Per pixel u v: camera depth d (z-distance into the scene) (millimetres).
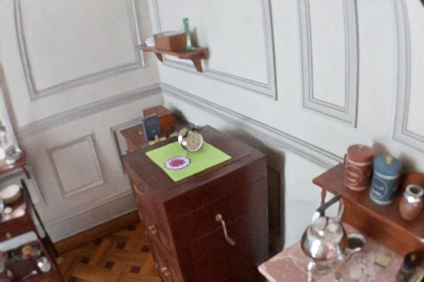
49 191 2510
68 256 2453
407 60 882
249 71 1671
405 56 879
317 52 1237
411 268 858
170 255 1574
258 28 1491
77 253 2484
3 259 1890
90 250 2512
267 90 1585
